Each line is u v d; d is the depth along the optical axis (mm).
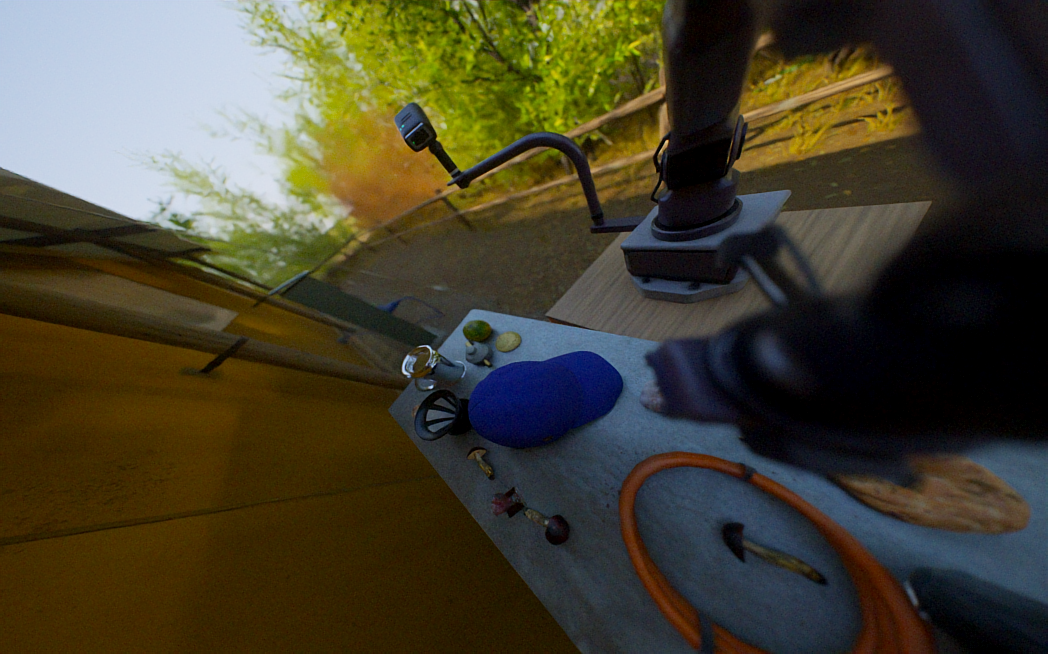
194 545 367
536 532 296
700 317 458
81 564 300
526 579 272
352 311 1530
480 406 317
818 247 433
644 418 316
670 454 262
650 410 318
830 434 70
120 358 741
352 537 488
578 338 455
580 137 2742
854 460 79
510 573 570
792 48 58
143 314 726
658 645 203
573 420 320
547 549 280
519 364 349
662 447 287
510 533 308
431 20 2028
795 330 66
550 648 443
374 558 465
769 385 75
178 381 751
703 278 447
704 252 386
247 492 488
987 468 182
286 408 871
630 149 2393
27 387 512
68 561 298
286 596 355
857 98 1409
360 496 605
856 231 418
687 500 249
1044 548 156
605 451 314
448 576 495
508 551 297
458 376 542
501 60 2191
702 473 256
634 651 207
